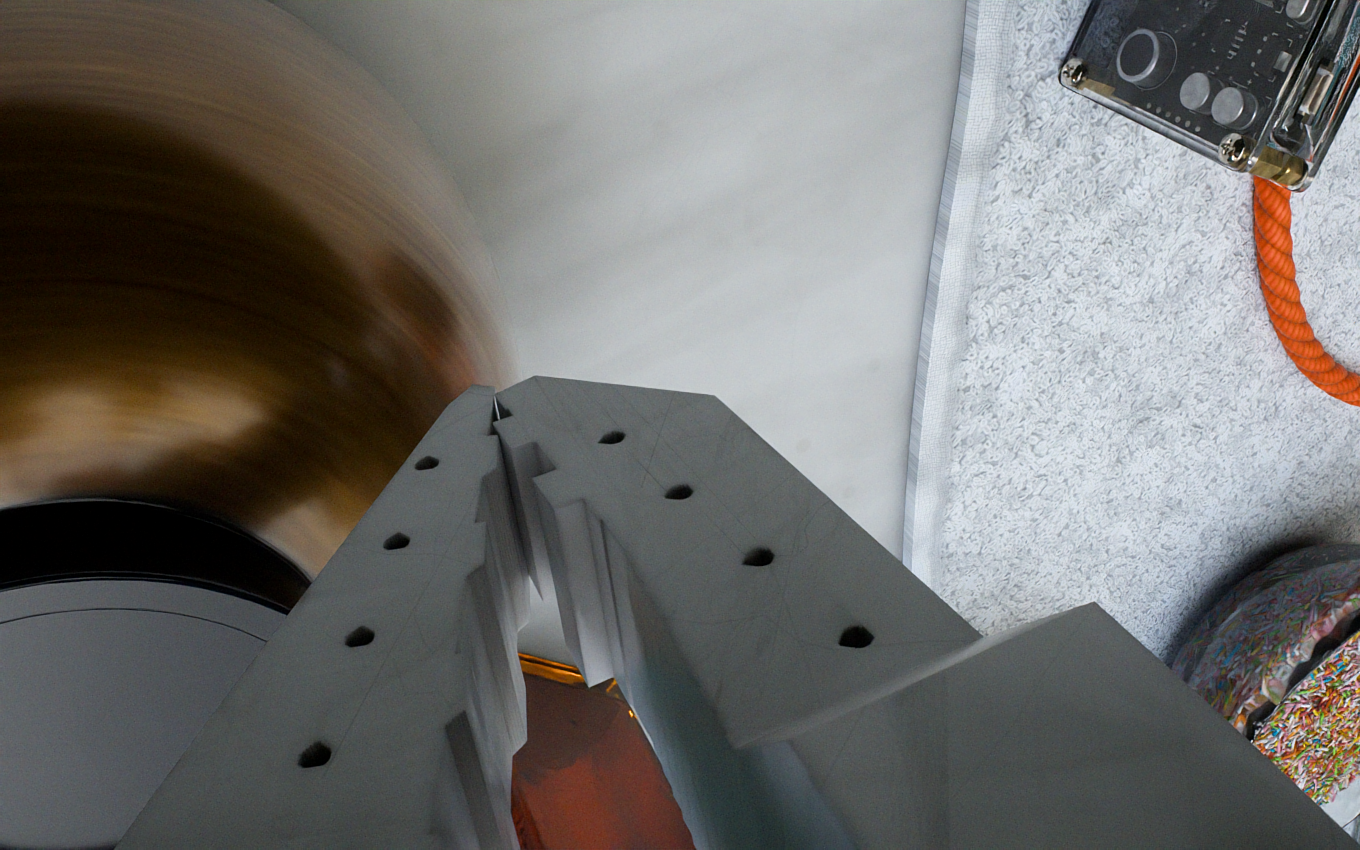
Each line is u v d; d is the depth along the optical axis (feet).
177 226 0.363
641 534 0.282
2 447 0.333
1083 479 0.993
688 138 0.716
